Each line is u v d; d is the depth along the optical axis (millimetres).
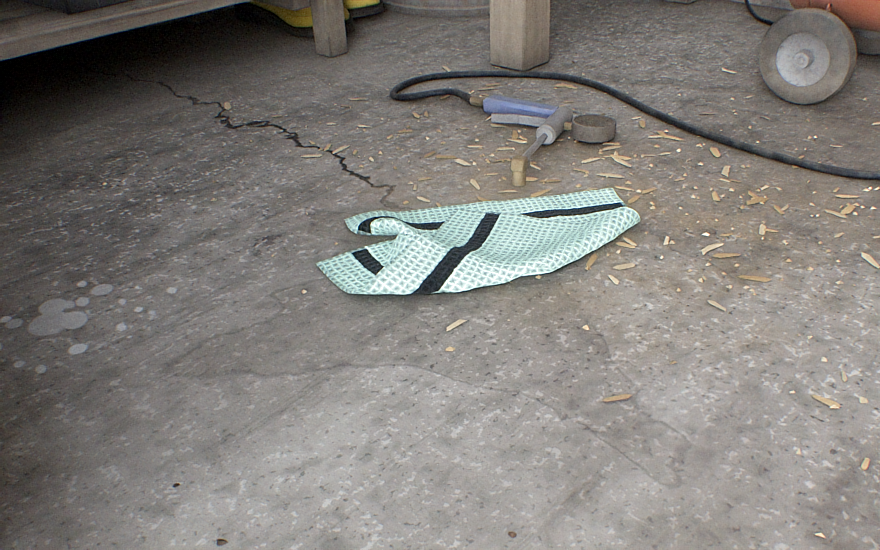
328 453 591
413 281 752
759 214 887
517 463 579
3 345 709
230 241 857
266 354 692
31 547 524
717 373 660
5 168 1025
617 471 571
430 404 634
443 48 1421
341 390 650
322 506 549
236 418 624
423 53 1399
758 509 540
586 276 787
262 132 1110
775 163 997
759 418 614
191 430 614
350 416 624
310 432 610
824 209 894
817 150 1027
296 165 1017
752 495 550
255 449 596
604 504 546
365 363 679
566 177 974
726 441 594
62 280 798
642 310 737
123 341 711
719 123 1108
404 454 589
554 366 671
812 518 533
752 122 1109
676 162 1004
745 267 795
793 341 694
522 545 519
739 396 635
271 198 941
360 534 528
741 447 589
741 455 582
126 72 1340
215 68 1350
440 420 618
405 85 1244
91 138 1103
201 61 1383
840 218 876
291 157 1038
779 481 560
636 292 762
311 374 668
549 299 754
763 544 516
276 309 749
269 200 936
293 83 1279
